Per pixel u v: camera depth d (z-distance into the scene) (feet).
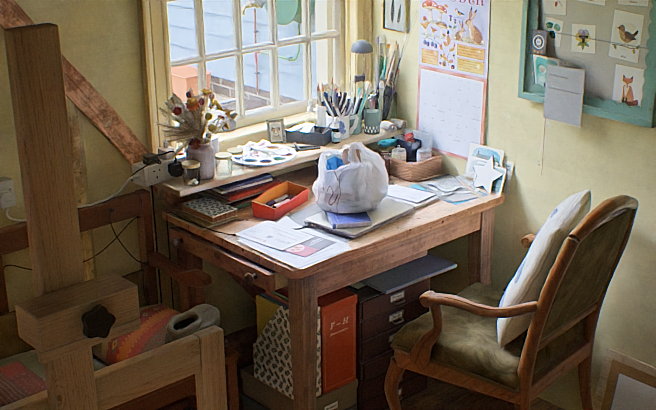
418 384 13.042
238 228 11.510
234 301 13.337
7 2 10.275
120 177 11.721
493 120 12.413
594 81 11.213
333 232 11.307
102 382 5.132
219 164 12.101
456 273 13.509
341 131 12.939
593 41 11.094
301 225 11.544
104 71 11.237
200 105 11.364
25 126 4.412
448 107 12.853
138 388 5.290
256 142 12.812
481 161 12.600
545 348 11.028
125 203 11.618
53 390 4.865
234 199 11.948
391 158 12.989
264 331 11.815
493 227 12.836
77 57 10.983
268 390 12.077
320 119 13.193
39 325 4.461
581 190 11.717
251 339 13.667
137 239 12.095
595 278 10.912
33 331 4.503
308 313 10.843
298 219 11.712
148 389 5.335
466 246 13.256
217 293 13.113
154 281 12.145
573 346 11.428
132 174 11.415
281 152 12.337
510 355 10.778
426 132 13.220
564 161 11.791
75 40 10.916
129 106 11.557
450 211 11.918
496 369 10.703
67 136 4.555
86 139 11.309
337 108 12.792
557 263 9.941
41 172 4.518
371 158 11.576
